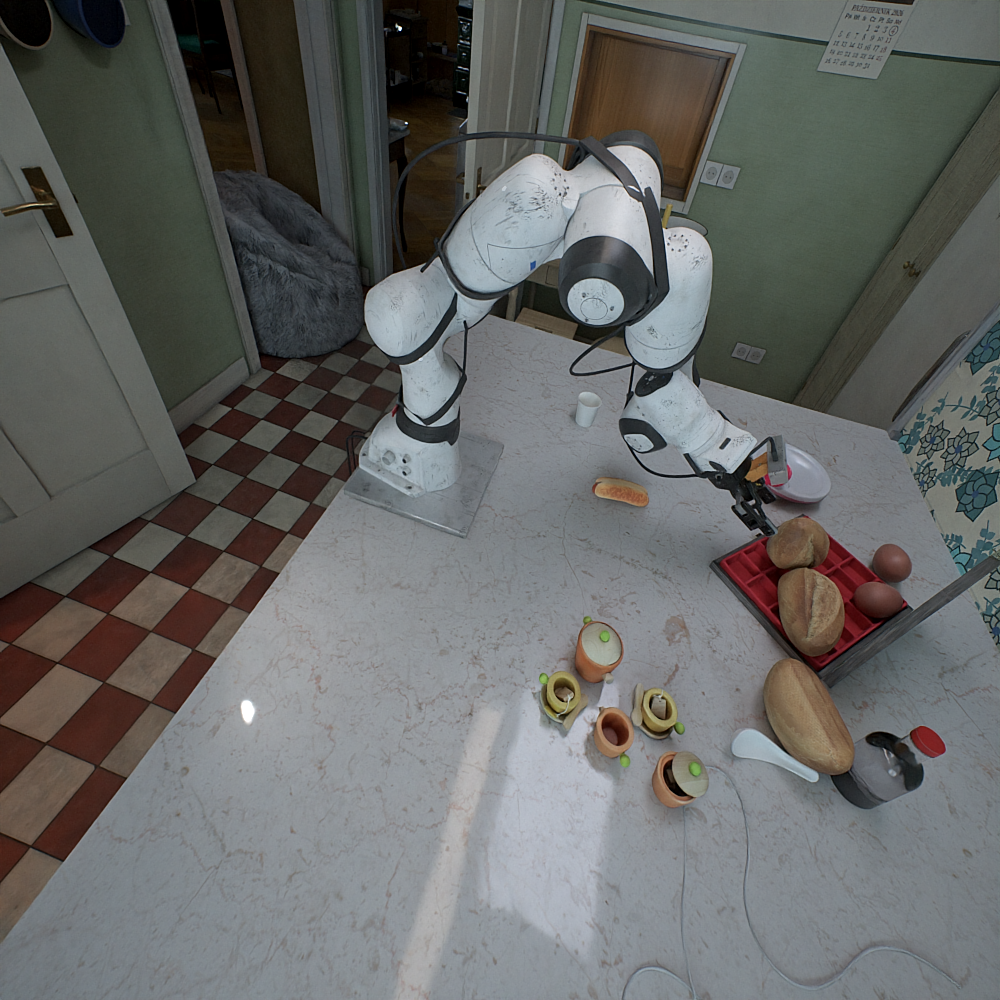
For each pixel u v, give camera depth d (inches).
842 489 47.13
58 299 58.82
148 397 71.11
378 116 113.81
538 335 58.98
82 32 61.41
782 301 107.68
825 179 93.97
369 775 25.93
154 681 62.47
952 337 62.35
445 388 33.83
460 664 30.51
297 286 101.22
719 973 22.96
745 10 84.94
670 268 23.19
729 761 29.00
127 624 66.73
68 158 64.67
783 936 24.19
